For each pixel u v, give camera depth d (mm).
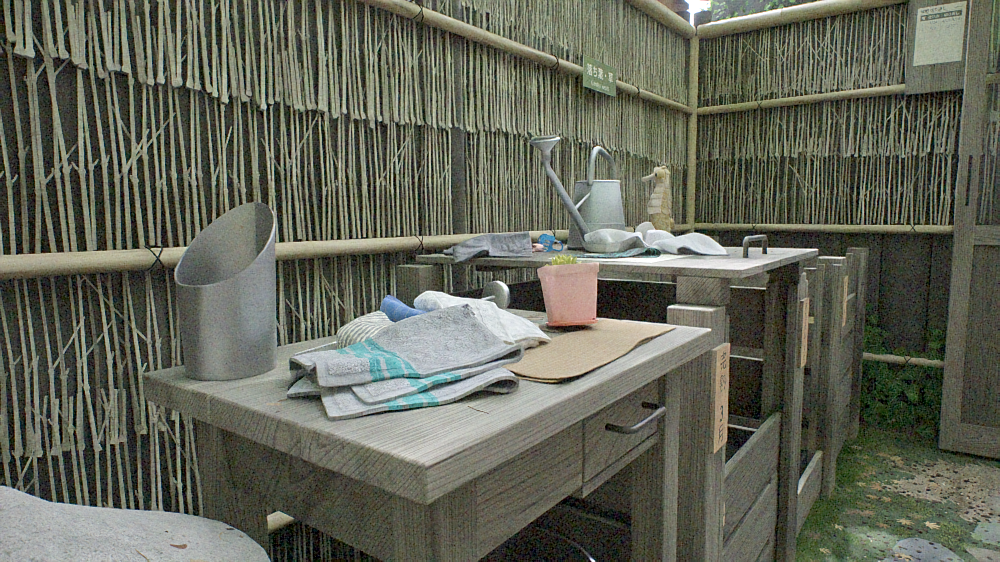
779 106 2660
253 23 1132
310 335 1263
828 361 1931
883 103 2456
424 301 761
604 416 689
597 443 679
